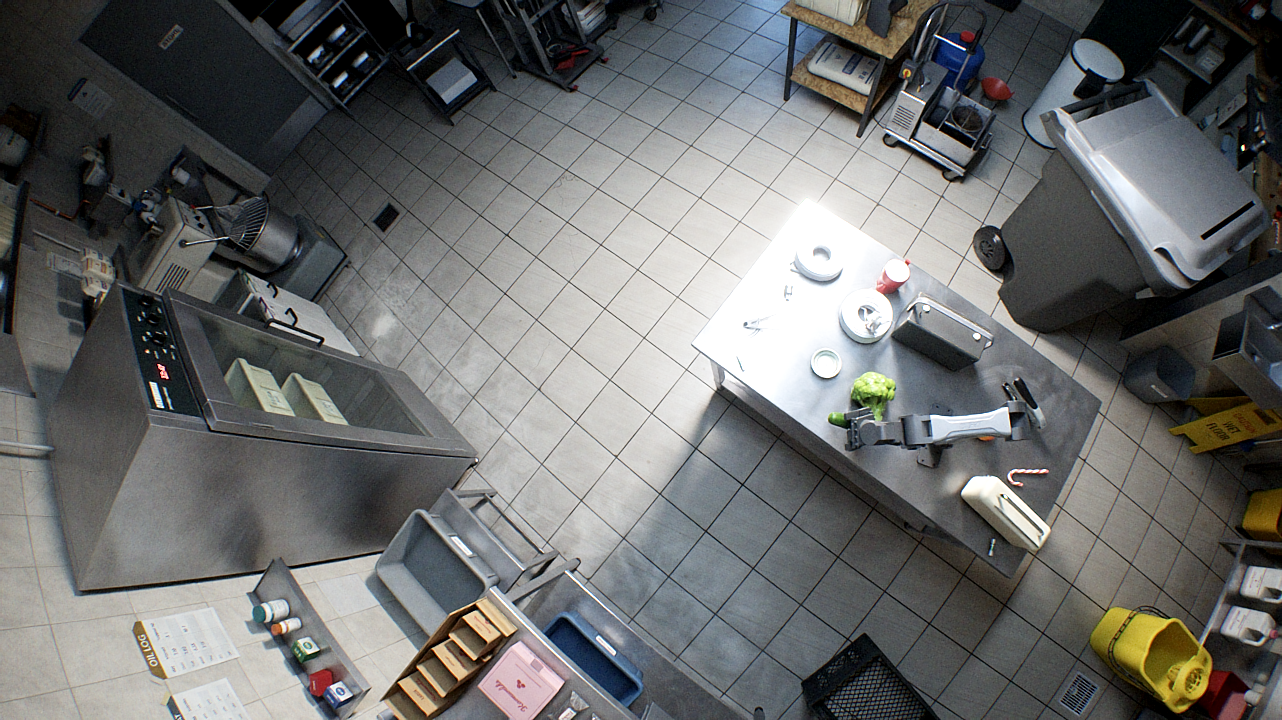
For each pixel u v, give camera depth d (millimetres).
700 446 2264
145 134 2317
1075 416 1214
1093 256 1459
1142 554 1710
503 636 1293
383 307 2807
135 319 926
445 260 2823
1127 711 1480
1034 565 1829
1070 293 1674
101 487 736
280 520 1291
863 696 1802
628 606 2094
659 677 1769
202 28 2248
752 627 1984
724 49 2988
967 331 1195
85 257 1284
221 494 1023
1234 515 1618
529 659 1231
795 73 2569
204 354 1066
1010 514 1049
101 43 1691
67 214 1611
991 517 1109
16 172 1258
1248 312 1170
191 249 1909
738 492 2175
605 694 1226
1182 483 1754
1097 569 1749
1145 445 1859
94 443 782
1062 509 1876
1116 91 1321
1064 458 1188
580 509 2264
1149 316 1837
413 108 3346
